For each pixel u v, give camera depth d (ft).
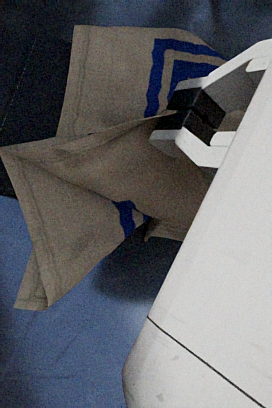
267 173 0.238
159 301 0.256
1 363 0.543
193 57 0.629
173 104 0.410
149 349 0.240
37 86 0.597
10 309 0.560
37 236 0.539
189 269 0.247
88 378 0.562
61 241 0.540
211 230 0.249
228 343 0.204
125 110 0.614
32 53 0.607
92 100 0.606
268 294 0.201
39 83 0.599
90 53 0.608
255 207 0.233
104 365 0.570
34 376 0.548
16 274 0.572
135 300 0.600
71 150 0.432
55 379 0.553
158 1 0.728
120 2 0.710
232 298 0.215
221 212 0.250
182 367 0.216
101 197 0.570
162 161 0.473
